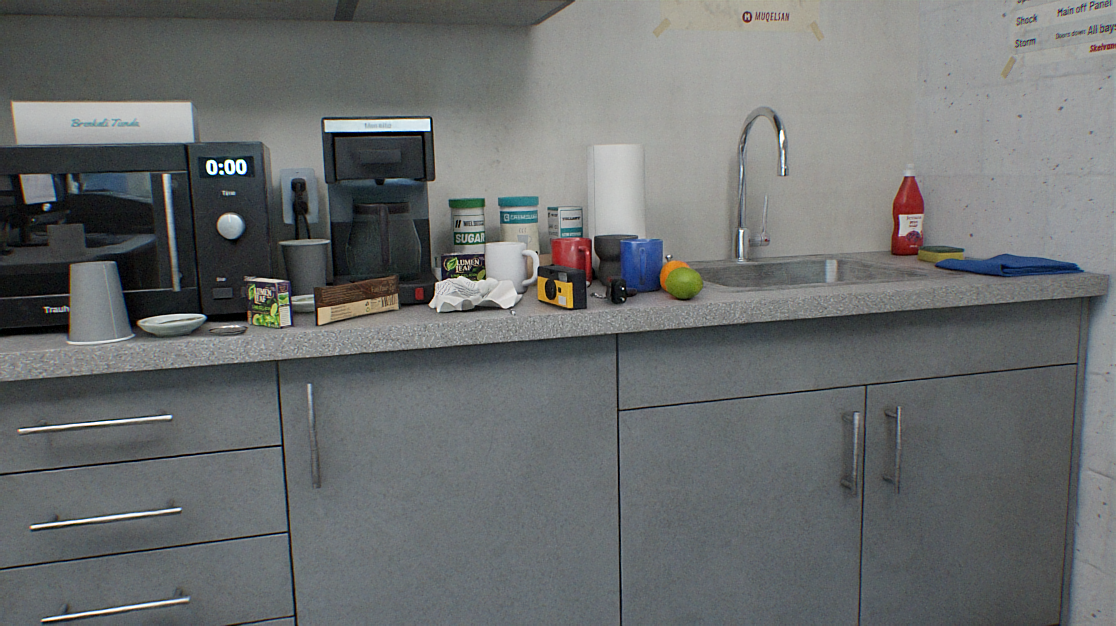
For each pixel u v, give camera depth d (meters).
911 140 2.311
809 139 2.228
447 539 1.498
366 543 1.460
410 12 1.782
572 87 2.041
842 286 1.690
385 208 1.532
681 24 2.091
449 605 1.516
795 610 1.716
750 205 2.209
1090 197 1.809
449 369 1.457
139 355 1.285
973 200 2.125
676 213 2.157
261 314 1.394
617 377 1.551
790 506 1.679
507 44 1.985
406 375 1.438
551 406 1.516
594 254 1.891
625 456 1.568
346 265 1.722
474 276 1.756
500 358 1.478
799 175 2.235
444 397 1.461
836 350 1.658
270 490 1.404
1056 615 1.907
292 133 1.886
